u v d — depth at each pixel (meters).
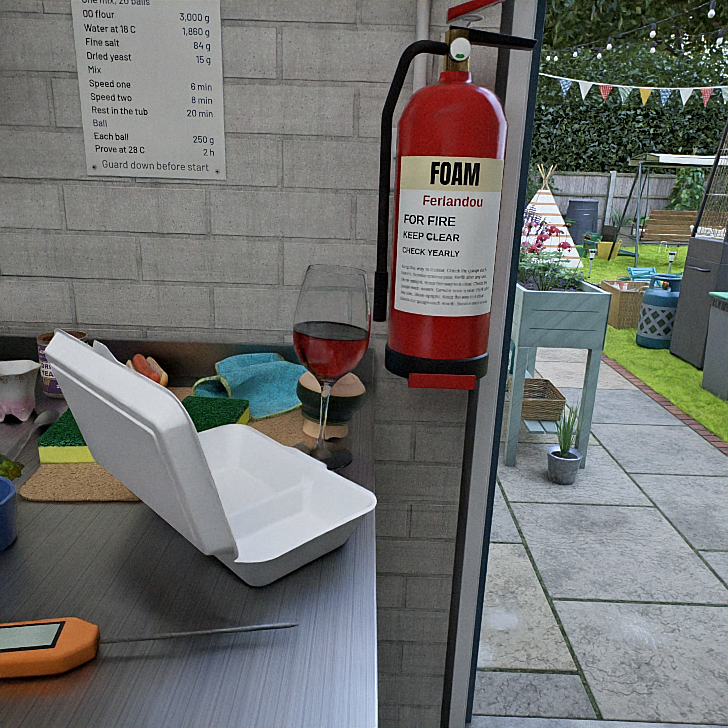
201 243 0.960
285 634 0.444
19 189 0.941
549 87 14.165
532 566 2.059
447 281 0.798
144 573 0.507
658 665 1.646
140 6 0.864
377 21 0.868
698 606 1.886
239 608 0.470
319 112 0.903
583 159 14.708
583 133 14.542
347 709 0.383
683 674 1.619
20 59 0.889
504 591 1.923
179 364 1.000
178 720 0.372
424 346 0.829
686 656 1.682
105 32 0.874
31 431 0.748
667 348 4.875
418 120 0.761
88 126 0.911
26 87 0.900
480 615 1.354
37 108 0.908
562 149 14.651
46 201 0.946
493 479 1.258
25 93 0.902
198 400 0.811
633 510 2.434
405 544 1.109
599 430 3.229
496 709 1.490
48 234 0.960
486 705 1.501
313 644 0.436
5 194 0.944
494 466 1.250
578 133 14.544
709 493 2.594
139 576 0.503
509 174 0.981
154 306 0.990
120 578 0.500
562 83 7.921
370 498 0.552
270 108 0.903
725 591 1.961
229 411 0.776
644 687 1.572
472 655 1.384
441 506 1.086
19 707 0.378
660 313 4.807
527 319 2.584
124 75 0.890
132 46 0.879
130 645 0.430
